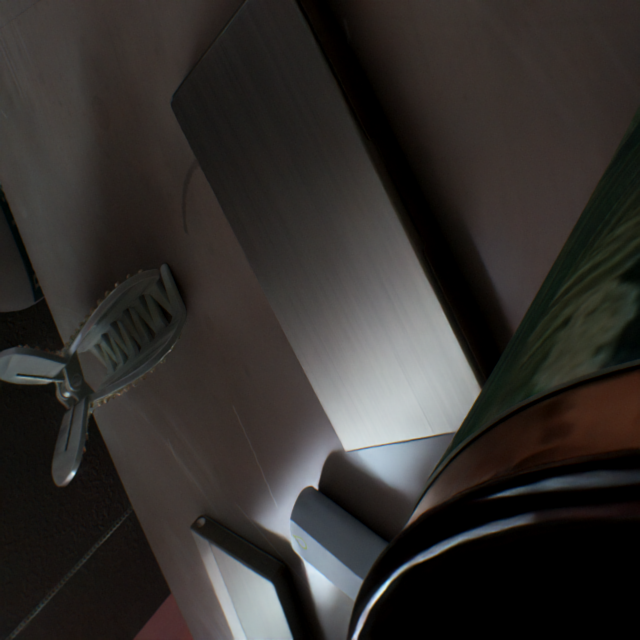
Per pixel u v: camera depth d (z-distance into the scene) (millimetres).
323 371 185
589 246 51
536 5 117
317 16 145
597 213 57
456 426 157
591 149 120
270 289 187
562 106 121
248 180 176
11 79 280
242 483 271
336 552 209
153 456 331
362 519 220
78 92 242
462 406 153
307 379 210
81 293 314
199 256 226
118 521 482
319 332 180
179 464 311
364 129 144
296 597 278
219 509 299
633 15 106
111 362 309
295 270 177
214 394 257
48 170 287
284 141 161
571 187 125
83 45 227
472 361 147
